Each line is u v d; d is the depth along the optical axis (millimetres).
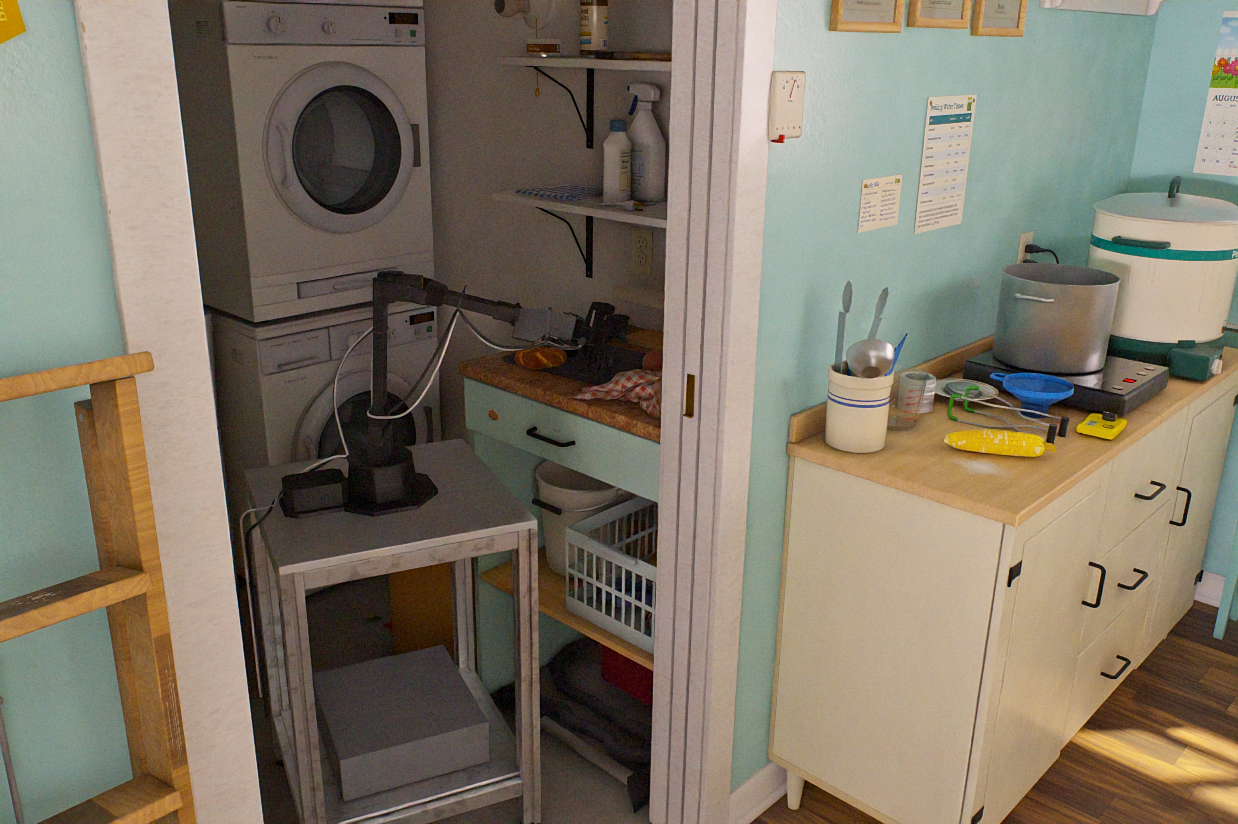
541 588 2523
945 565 1901
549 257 2914
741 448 1933
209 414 1155
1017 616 1901
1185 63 2956
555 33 2705
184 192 1077
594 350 2102
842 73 1912
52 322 1030
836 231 2023
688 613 2044
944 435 2119
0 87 950
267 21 2645
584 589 2365
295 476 2065
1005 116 2432
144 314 1077
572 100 2718
